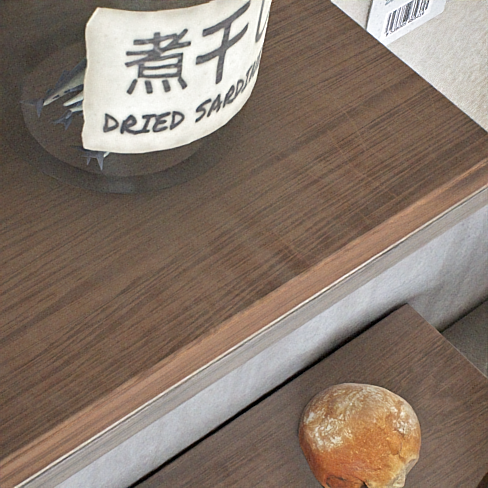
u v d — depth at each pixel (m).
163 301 0.423
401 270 1.141
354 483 1.036
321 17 0.522
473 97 0.981
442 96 0.502
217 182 0.459
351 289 1.081
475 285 1.330
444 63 0.902
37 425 0.389
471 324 1.366
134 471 1.033
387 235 0.465
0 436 0.385
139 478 1.051
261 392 1.110
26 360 0.403
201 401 1.028
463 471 1.091
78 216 0.441
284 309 0.446
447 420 1.121
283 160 0.470
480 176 0.489
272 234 0.447
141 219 0.444
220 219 0.449
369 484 1.034
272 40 0.510
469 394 1.141
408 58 0.858
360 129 0.485
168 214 0.447
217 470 1.061
